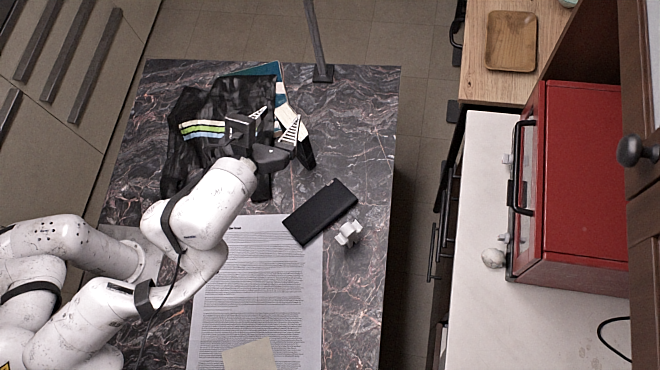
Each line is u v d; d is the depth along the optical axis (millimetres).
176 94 1449
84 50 1928
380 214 1237
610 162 820
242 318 1182
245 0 2486
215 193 674
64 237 969
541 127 862
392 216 1974
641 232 469
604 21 779
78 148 1965
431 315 1717
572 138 844
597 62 874
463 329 957
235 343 1162
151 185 1346
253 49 2365
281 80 1386
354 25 2346
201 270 723
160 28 2484
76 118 1884
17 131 1653
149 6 2333
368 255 1202
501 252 978
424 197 1987
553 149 840
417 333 1798
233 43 2393
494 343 941
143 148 1393
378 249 1205
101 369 733
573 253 773
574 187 812
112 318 697
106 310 689
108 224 1318
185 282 741
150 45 2451
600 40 821
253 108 1355
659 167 449
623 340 916
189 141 1365
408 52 2253
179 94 1447
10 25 1532
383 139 1314
